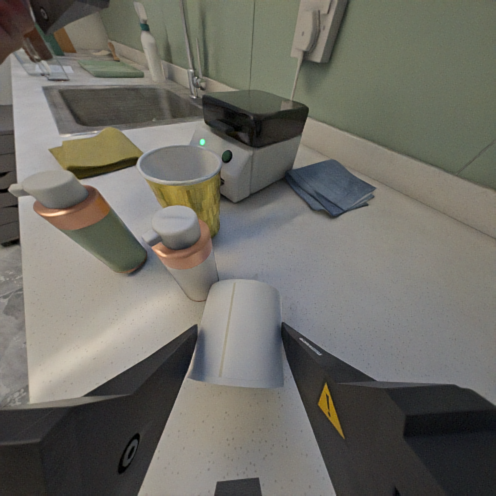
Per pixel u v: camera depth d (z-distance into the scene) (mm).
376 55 290
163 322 151
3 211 972
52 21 146
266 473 104
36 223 204
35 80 585
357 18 286
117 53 1236
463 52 229
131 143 331
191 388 125
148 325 148
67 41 1009
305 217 264
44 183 100
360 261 219
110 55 1131
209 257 117
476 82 232
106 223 130
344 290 190
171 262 99
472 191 273
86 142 313
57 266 173
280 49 401
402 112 299
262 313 106
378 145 342
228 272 189
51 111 418
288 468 106
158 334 144
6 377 733
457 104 252
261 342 95
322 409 65
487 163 257
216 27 506
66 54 983
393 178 344
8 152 844
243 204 269
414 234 265
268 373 89
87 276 170
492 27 207
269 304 113
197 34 576
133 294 163
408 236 261
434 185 303
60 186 102
